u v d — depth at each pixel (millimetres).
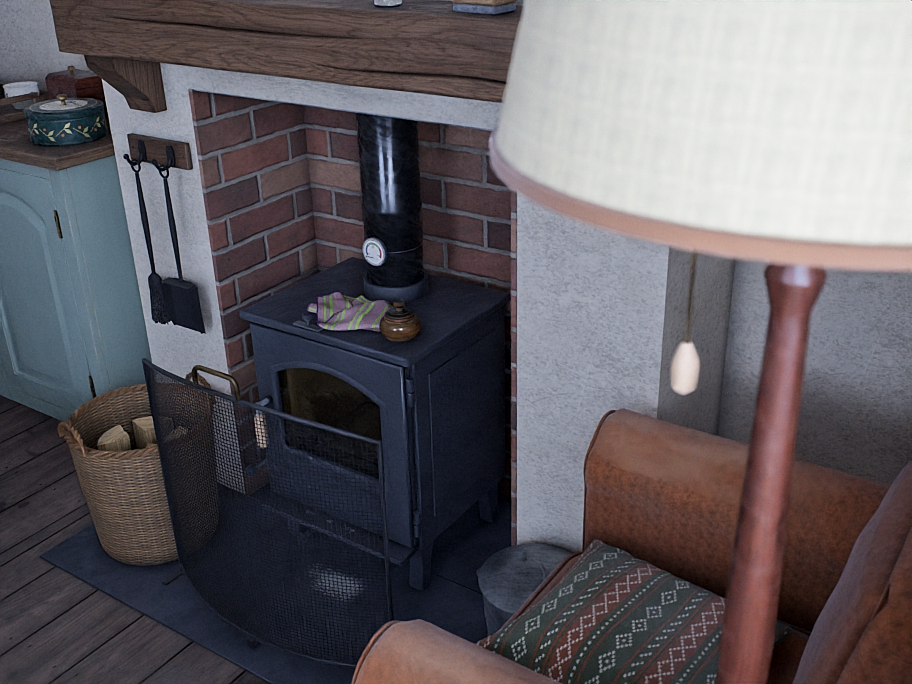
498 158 483
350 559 2323
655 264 1648
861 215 363
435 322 2062
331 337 2010
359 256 2495
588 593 1398
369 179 2060
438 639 1197
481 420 2232
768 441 575
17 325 2697
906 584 939
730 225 380
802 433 2001
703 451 1559
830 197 364
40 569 2326
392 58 1600
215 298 2340
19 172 2415
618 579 1428
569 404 1862
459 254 2311
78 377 2616
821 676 1027
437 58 1553
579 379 1826
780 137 366
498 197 2188
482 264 2284
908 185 358
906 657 924
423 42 1558
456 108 1754
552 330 1819
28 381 2774
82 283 2438
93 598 2229
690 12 374
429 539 2164
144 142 2247
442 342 1998
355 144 2363
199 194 2232
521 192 456
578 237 1712
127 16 1919
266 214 2389
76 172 2353
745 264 1933
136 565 2322
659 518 1587
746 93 368
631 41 393
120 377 2602
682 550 1585
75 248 2398
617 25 398
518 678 1133
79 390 2652
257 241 2384
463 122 1757
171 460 2208
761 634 632
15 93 2703
